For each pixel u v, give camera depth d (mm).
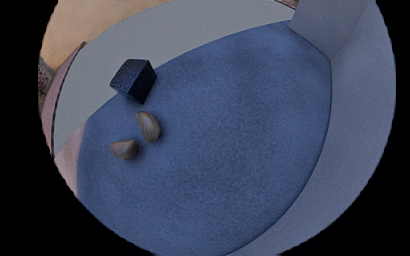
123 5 1549
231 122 430
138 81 388
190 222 155
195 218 172
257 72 609
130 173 240
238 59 664
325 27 767
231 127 417
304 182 237
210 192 255
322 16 717
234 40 801
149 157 307
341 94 419
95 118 333
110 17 1473
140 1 1842
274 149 359
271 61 687
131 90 348
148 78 463
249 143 379
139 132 360
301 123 426
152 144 342
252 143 379
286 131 405
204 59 642
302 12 933
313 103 500
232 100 492
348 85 365
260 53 729
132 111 411
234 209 207
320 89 577
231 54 689
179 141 367
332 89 586
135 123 380
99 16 1172
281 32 1072
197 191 254
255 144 376
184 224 143
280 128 415
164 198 212
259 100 499
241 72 599
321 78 655
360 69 255
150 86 489
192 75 563
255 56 700
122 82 354
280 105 487
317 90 568
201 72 579
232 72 594
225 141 382
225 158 342
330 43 813
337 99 446
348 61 449
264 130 412
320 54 948
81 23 791
